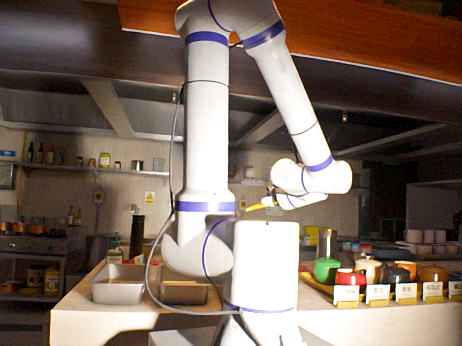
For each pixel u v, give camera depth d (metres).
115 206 4.084
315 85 2.412
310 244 3.808
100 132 3.959
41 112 3.777
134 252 1.684
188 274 0.804
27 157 3.793
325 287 1.221
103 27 2.139
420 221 4.491
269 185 1.300
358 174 4.545
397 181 6.648
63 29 2.086
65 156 4.014
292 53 1.911
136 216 1.702
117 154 4.140
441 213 4.583
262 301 0.634
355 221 4.723
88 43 2.112
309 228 4.087
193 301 1.017
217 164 0.814
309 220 4.582
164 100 4.196
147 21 1.648
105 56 2.127
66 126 3.886
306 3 1.427
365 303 1.122
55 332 0.868
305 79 2.400
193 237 0.774
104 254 3.406
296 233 0.683
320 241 1.852
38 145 3.959
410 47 1.726
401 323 1.079
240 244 0.661
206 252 0.728
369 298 1.093
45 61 2.048
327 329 1.024
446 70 1.955
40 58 2.043
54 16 2.080
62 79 3.554
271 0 0.765
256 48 0.799
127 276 1.258
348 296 1.077
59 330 0.871
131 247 1.690
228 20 0.789
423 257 2.205
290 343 0.637
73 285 3.185
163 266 1.289
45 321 1.764
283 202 1.224
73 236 3.578
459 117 2.667
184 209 0.791
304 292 1.243
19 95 3.620
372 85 2.511
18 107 3.700
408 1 1.501
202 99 0.811
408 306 1.090
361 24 1.555
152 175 4.137
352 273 1.277
